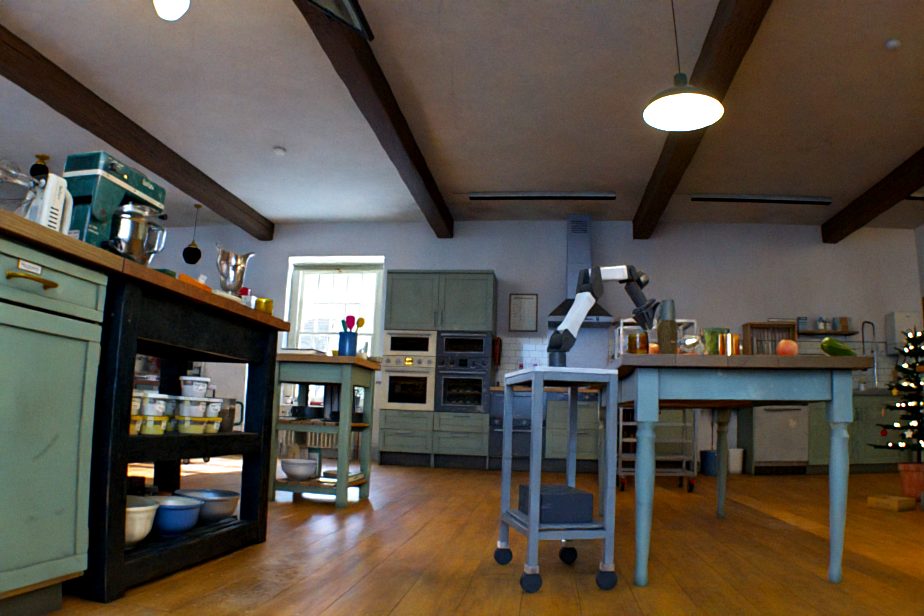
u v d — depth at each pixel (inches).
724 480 139.61
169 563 73.85
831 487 79.56
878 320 270.51
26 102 184.16
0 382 48.33
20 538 49.60
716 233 288.88
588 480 230.14
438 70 170.67
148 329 71.84
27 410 51.49
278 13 144.31
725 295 283.80
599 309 275.46
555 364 90.52
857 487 191.50
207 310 85.59
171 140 219.04
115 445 64.29
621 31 146.80
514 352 293.76
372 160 236.79
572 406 98.65
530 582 78.17
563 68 166.29
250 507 99.94
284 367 151.95
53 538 53.87
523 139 213.38
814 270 279.01
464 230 307.17
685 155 196.69
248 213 293.37
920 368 138.15
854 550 96.27
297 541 103.65
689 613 67.97
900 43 132.59
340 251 314.91
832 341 81.71
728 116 185.43
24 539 50.08
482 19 145.83
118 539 63.88
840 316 273.80
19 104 185.15
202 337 84.29
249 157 235.43
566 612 69.63
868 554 92.31
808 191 240.60
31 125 201.58
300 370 151.23
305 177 256.00
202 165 243.50
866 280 274.25
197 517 83.38
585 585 81.79
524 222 303.43
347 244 314.95
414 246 309.60
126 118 198.50
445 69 170.00
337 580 80.49
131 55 160.70
